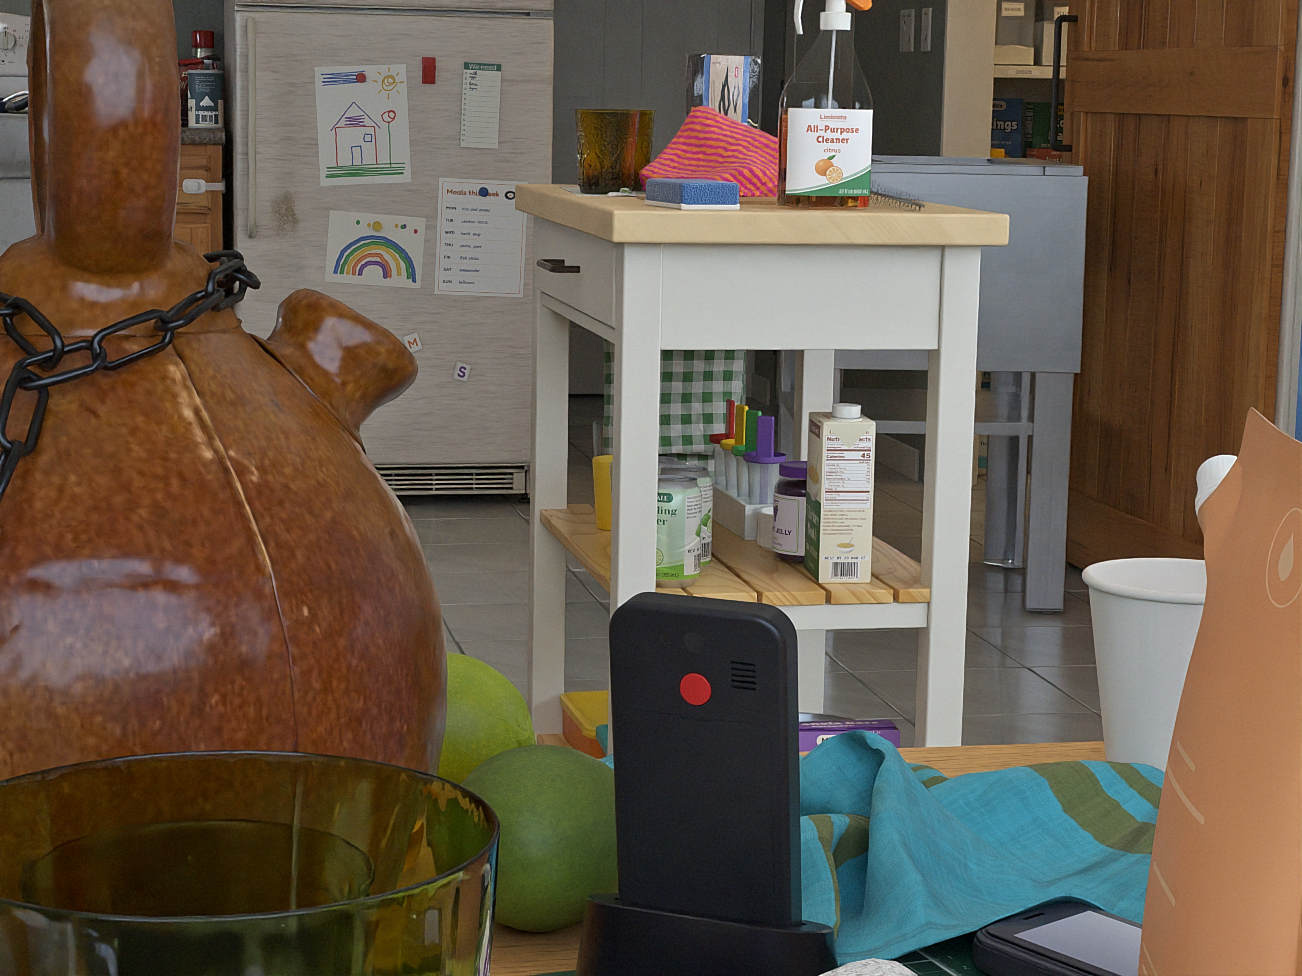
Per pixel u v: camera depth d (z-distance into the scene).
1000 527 5.576
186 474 0.624
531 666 3.412
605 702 3.364
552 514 3.332
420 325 6.073
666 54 8.340
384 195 6.007
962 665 2.901
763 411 8.191
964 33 6.519
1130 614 0.988
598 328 2.919
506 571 5.405
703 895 0.772
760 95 8.406
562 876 0.813
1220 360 4.806
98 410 0.628
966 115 6.554
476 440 6.144
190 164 6.040
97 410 0.628
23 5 6.508
